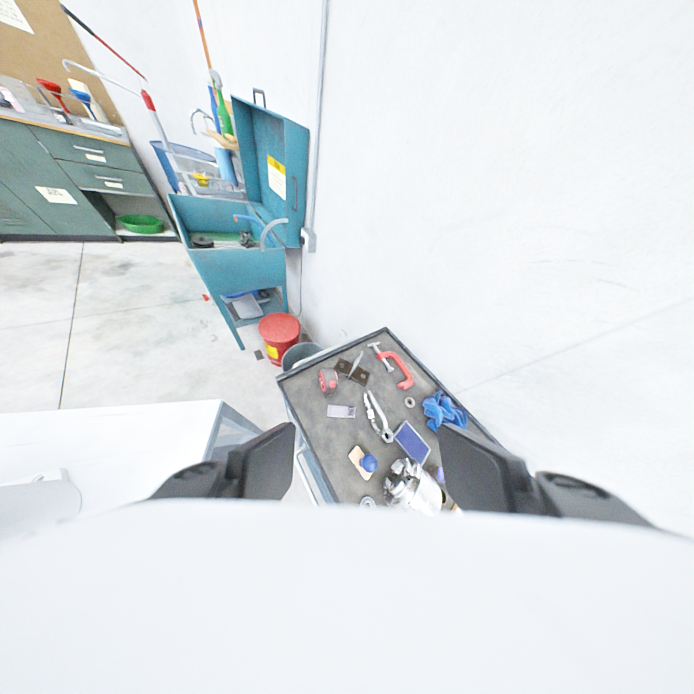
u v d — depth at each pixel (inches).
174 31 56.62
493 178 13.03
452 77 12.86
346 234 28.17
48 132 47.70
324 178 27.59
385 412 17.23
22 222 55.01
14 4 43.51
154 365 45.88
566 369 13.56
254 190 47.81
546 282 12.77
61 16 46.93
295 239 37.61
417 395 19.68
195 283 68.44
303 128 25.46
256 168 44.77
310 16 19.89
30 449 11.95
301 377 17.11
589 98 9.23
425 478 11.25
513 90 10.99
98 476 12.02
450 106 13.48
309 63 22.23
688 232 8.50
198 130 73.11
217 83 37.09
